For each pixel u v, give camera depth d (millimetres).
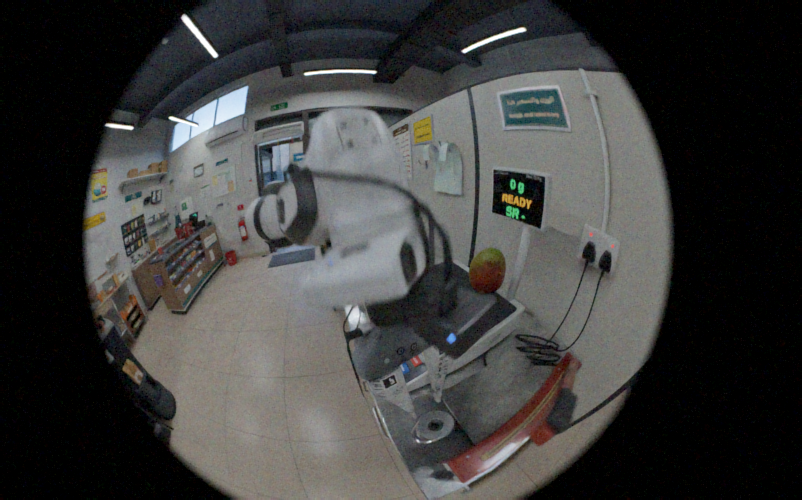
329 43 1770
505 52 1193
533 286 443
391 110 3244
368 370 137
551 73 129
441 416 167
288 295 2101
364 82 2801
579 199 242
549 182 244
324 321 1697
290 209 175
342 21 1113
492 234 621
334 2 594
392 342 149
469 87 495
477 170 630
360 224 134
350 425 706
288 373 1070
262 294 2088
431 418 168
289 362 1180
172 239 2143
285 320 1674
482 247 685
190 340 982
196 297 1757
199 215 2533
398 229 133
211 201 2584
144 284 866
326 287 94
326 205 158
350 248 123
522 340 353
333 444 538
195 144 1966
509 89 332
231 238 2981
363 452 494
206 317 1447
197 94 1255
